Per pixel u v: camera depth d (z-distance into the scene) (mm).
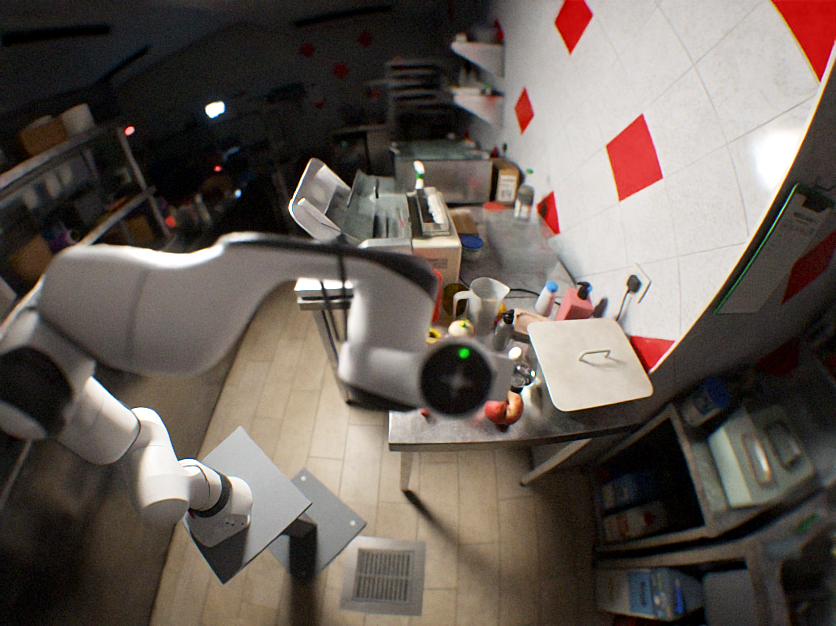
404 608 843
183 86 3434
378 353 291
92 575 628
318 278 287
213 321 215
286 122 3939
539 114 919
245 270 231
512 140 1282
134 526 932
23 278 623
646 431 661
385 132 3425
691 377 478
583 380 520
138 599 786
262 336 2158
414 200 1015
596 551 744
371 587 936
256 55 3111
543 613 663
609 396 473
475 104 1305
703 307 319
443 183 1308
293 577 1008
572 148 756
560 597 686
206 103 3691
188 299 203
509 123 1262
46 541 510
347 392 1561
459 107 2129
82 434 268
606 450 929
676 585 302
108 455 307
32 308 147
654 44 244
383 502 1224
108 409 316
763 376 381
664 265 435
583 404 483
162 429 475
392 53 2971
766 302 236
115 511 858
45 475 598
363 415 1583
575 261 884
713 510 290
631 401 527
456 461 1296
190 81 3378
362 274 291
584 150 688
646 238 490
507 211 1287
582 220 798
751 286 223
